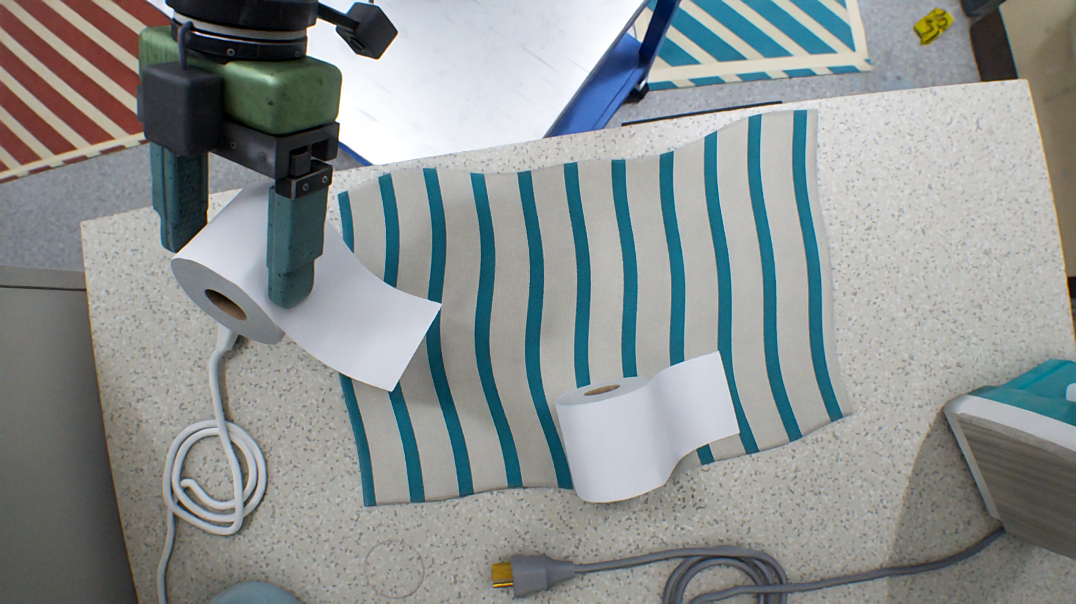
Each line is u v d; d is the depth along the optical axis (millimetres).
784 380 468
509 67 654
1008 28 1230
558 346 469
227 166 1362
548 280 471
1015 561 462
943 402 468
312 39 655
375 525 463
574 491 465
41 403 426
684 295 470
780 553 463
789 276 471
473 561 462
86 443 470
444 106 652
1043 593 461
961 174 476
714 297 470
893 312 471
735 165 474
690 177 473
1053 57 1116
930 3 1383
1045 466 349
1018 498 394
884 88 1373
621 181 473
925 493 465
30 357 422
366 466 464
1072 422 355
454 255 471
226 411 467
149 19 1372
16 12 1375
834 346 468
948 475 465
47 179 1361
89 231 473
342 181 475
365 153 650
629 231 472
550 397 467
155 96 236
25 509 387
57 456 433
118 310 470
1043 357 470
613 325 469
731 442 465
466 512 464
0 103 1364
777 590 448
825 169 476
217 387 459
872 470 466
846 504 464
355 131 651
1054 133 1161
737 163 474
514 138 650
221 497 464
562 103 652
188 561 461
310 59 271
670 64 1368
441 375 467
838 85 1373
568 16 656
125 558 487
